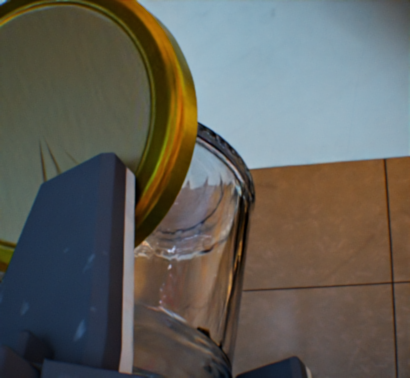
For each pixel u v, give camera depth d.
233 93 0.397
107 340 0.109
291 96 0.393
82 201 0.137
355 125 0.397
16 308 0.125
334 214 1.536
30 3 0.169
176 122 0.152
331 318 1.712
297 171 1.487
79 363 0.105
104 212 0.132
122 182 0.144
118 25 0.160
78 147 0.159
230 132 0.412
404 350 1.740
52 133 0.162
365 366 1.792
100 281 0.118
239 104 0.401
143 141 0.153
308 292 1.674
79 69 0.162
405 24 0.359
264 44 0.378
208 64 0.389
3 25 0.172
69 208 0.138
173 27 0.379
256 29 0.373
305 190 1.511
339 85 0.385
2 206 0.163
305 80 0.386
